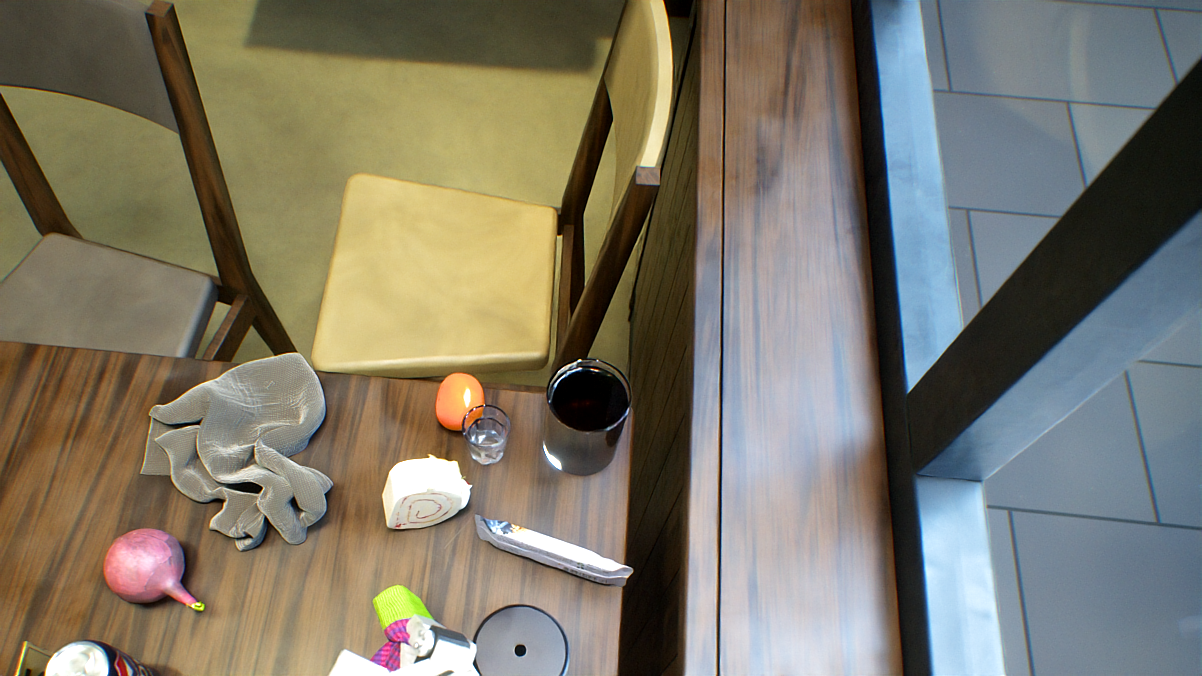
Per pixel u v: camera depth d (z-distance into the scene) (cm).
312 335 184.1
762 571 69.8
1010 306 56.3
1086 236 48.8
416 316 130.5
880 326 78.9
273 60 218.2
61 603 82.0
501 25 223.6
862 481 73.1
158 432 89.4
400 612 72.4
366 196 140.2
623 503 86.3
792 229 84.3
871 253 83.1
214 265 191.7
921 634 64.3
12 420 90.1
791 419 75.6
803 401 76.4
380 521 85.5
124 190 200.6
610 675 79.2
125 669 69.6
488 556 84.0
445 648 61.5
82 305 131.4
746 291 81.3
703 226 84.5
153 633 80.8
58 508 86.0
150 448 88.7
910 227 79.1
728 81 92.6
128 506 86.1
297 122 209.5
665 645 91.9
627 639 127.2
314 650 80.2
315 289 189.0
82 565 83.6
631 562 132.5
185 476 84.6
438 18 224.6
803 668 66.6
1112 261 46.3
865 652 67.1
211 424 85.3
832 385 77.0
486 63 217.8
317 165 203.8
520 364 129.2
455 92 213.6
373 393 91.5
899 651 67.2
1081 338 50.3
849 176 87.1
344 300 131.7
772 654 67.1
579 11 225.8
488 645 69.0
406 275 133.7
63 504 86.2
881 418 75.7
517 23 223.9
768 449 74.4
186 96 107.9
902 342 74.0
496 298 131.9
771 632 67.8
